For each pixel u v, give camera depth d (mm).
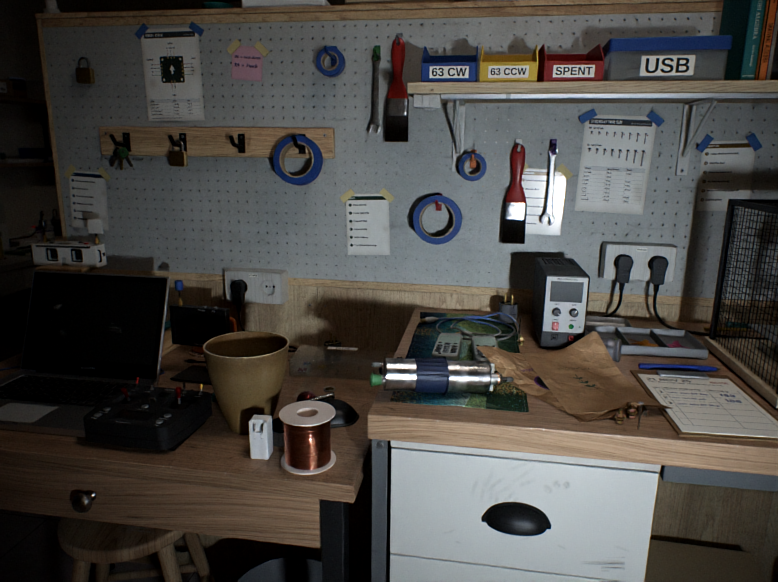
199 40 1349
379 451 869
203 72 1364
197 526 956
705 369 1010
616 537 848
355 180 1364
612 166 1263
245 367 951
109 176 1460
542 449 803
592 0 1195
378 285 1413
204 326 1237
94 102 1425
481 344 1066
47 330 1262
